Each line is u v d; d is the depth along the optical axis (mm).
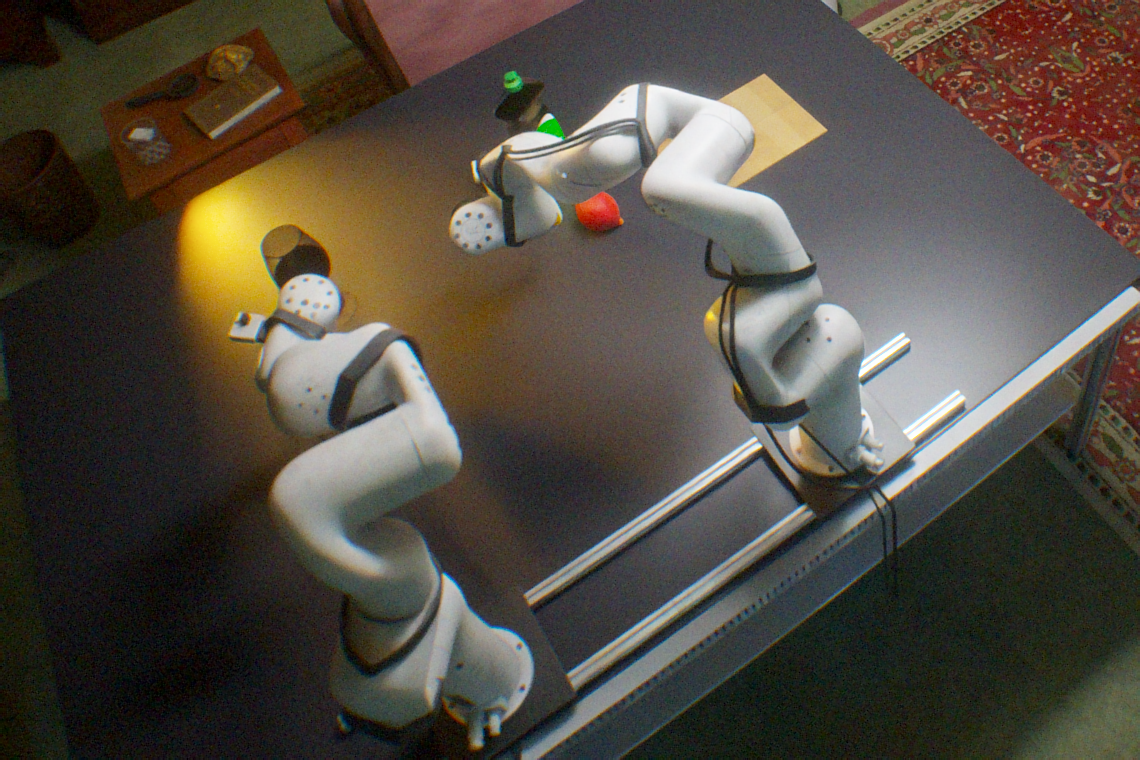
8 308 1810
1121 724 1789
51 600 1401
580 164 1225
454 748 1210
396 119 2080
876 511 1428
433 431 908
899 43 3161
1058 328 1594
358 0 2103
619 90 2079
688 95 1254
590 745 1657
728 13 2220
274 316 1185
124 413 1628
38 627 2072
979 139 1893
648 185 1145
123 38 3594
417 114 2085
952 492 1922
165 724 1269
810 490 1419
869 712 1852
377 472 878
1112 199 2654
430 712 982
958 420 1503
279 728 1260
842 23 2161
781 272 1183
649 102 1254
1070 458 2166
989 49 3104
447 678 1113
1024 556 2034
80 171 3111
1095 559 2014
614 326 1676
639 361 1624
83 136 3230
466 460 1525
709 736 1847
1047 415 2015
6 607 2107
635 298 1712
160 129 2322
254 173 2007
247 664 1323
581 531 1430
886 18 3250
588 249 1795
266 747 1244
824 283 1698
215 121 2286
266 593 1395
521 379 1619
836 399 1302
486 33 2337
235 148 2315
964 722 1823
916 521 1889
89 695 1299
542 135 1360
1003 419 1538
